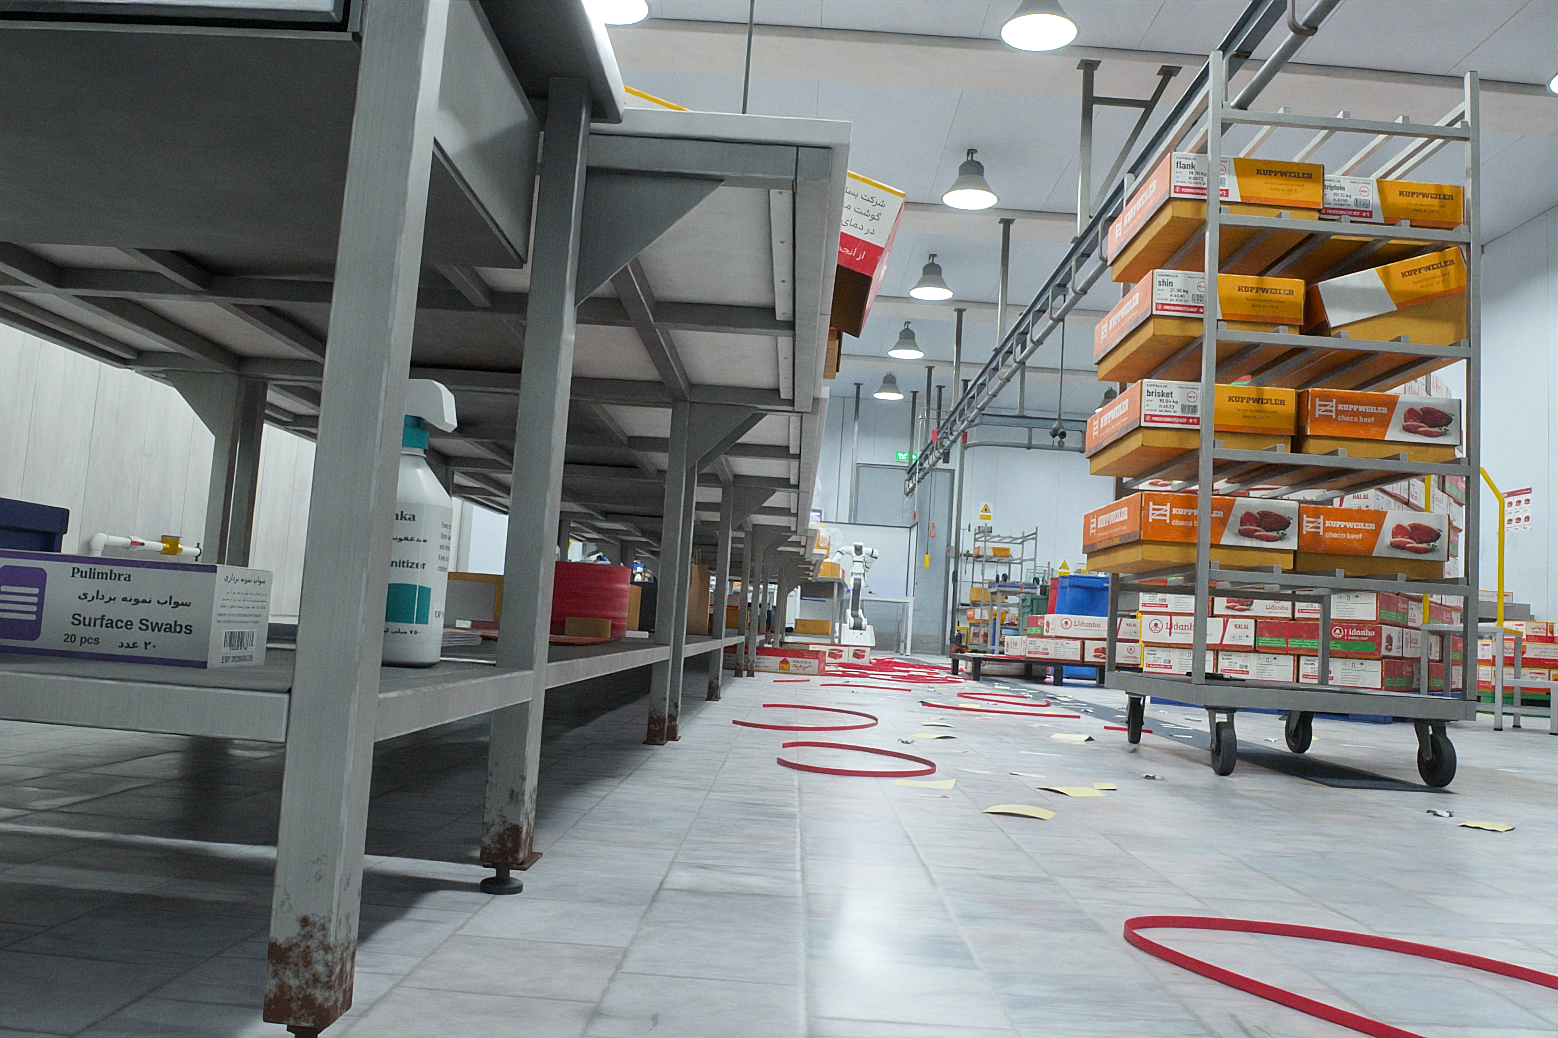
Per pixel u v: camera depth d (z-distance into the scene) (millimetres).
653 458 4104
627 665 2019
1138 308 3161
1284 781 2726
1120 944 1125
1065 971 1020
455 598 3376
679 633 2797
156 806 1477
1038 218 10506
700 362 2535
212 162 969
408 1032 766
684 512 2823
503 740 1175
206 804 1520
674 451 2756
